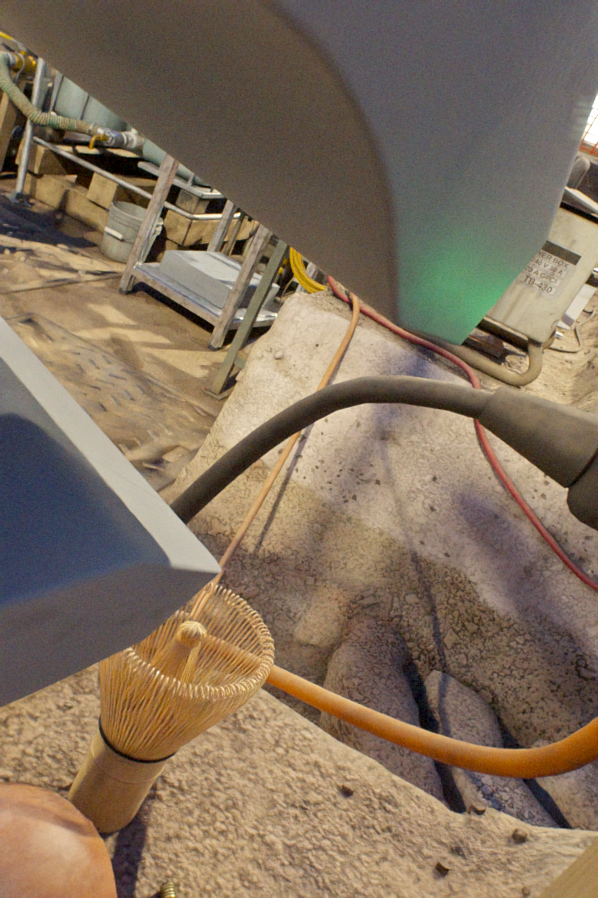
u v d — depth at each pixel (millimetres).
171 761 362
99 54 69
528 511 1059
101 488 71
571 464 191
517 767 244
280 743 396
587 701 1071
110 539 62
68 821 243
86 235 3895
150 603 74
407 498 1133
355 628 1136
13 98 3660
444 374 1100
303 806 369
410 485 1127
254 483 1204
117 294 3339
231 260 3571
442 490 1114
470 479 1102
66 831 238
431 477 1115
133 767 299
